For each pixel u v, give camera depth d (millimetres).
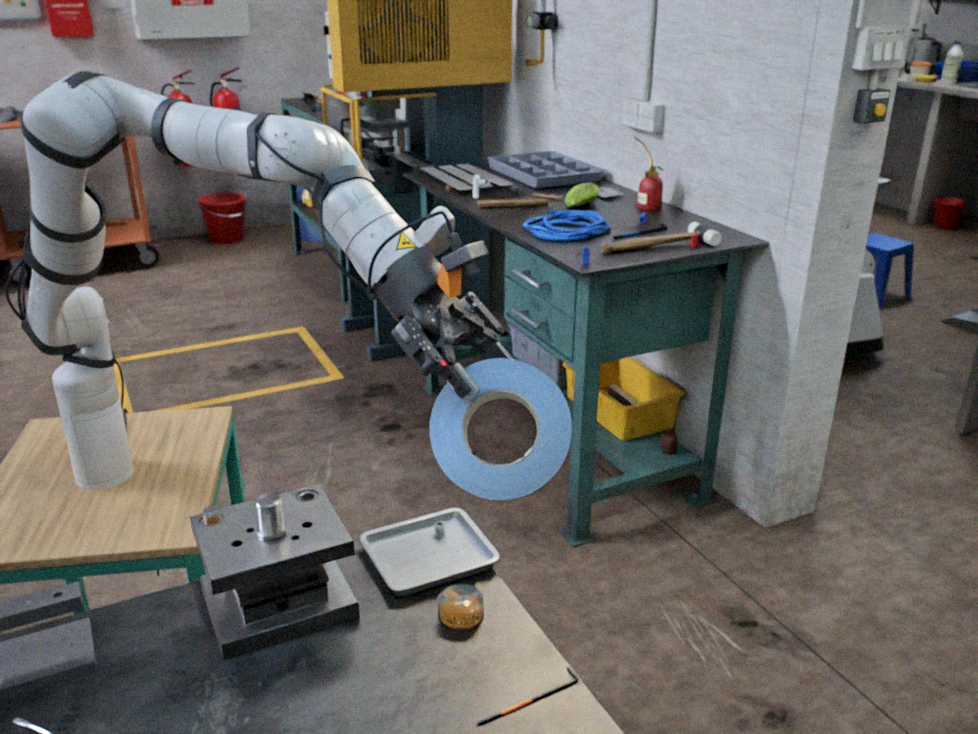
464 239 3705
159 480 1493
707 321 2552
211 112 986
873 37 2053
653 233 2477
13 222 4890
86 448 1433
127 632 1165
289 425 3218
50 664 1093
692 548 2564
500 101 3650
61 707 1050
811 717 2000
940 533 2635
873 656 2174
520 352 3322
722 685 2086
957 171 5606
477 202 2775
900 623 2281
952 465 2985
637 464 2670
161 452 1576
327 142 953
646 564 2496
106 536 1350
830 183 2220
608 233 2475
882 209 5832
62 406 1408
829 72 2123
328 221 945
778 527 2659
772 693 2064
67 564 1309
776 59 2266
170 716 1038
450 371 895
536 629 1174
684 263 2363
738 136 2442
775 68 2274
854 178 2251
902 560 2517
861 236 2346
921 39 5655
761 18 2285
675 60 2619
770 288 2441
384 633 1166
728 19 2392
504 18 3280
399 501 2777
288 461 2991
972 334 4011
